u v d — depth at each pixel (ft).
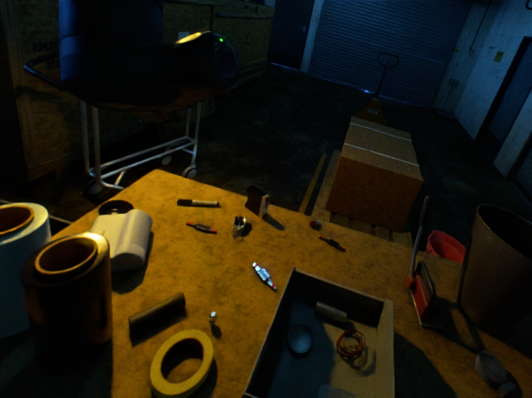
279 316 2.278
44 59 4.745
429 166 12.305
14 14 4.798
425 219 2.783
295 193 8.222
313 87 19.271
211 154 8.945
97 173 5.605
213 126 10.655
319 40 21.677
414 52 21.053
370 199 6.905
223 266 2.568
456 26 20.167
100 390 1.655
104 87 0.943
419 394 2.044
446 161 13.306
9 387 1.576
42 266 1.516
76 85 0.928
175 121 1.819
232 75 1.204
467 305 2.711
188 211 3.050
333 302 2.504
